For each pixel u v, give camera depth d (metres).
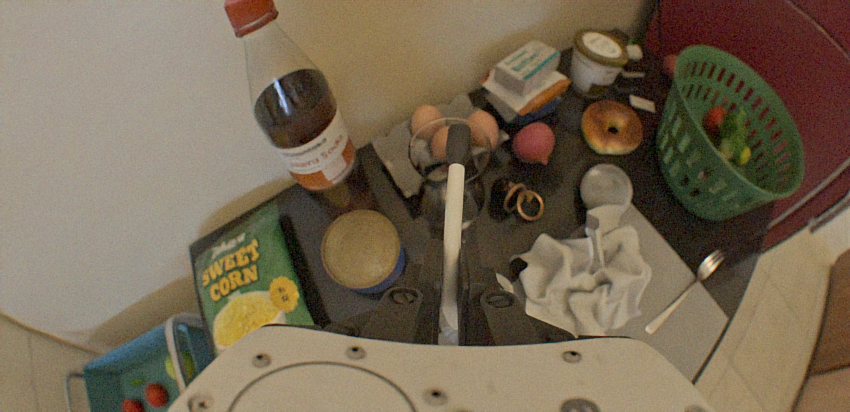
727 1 0.381
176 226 0.280
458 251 0.120
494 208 0.351
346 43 0.294
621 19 0.616
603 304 0.246
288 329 0.052
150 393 0.222
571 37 0.540
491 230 0.335
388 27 0.311
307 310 0.249
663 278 0.279
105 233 0.196
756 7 0.326
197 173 0.266
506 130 0.422
